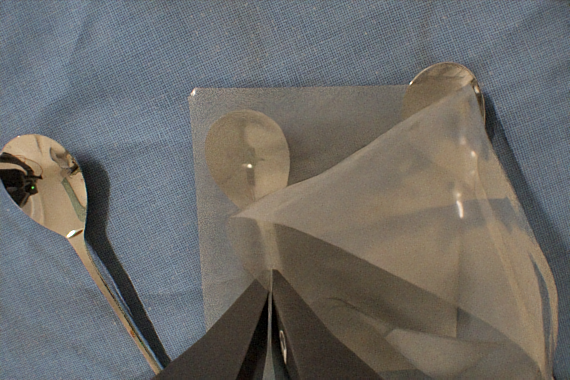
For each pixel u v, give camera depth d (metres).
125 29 0.141
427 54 0.142
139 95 0.144
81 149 0.146
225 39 0.142
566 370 0.157
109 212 0.149
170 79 0.143
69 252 0.151
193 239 0.150
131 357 0.156
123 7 0.140
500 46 0.142
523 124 0.145
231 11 0.141
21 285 0.152
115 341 0.155
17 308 0.154
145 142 0.146
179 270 0.152
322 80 0.143
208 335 0.087
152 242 0.150
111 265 0.151
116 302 0.146
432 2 0.140
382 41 0.142
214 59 0.142
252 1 0.140
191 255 0.151
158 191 0.148
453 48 0.142
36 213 0.145
